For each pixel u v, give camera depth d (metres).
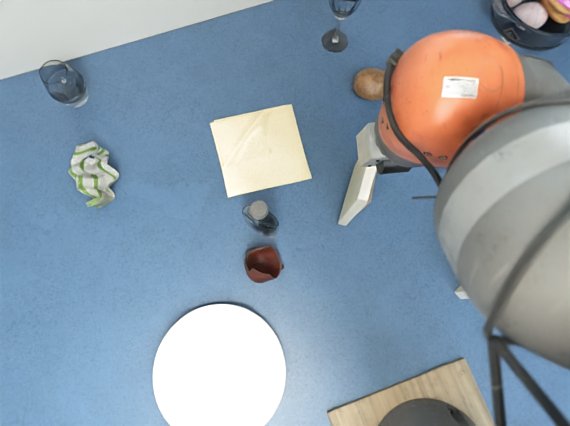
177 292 0.820
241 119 0.914
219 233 0.851
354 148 0.903
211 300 0.817
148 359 0.787
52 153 0.891
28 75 0.939
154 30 0.955
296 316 0.811
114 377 0.779
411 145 0.357
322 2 0.999
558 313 0.184
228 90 0.936
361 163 0.600
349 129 0.915
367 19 0.988
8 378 0.776
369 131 0.543
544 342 0.199
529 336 0.204
